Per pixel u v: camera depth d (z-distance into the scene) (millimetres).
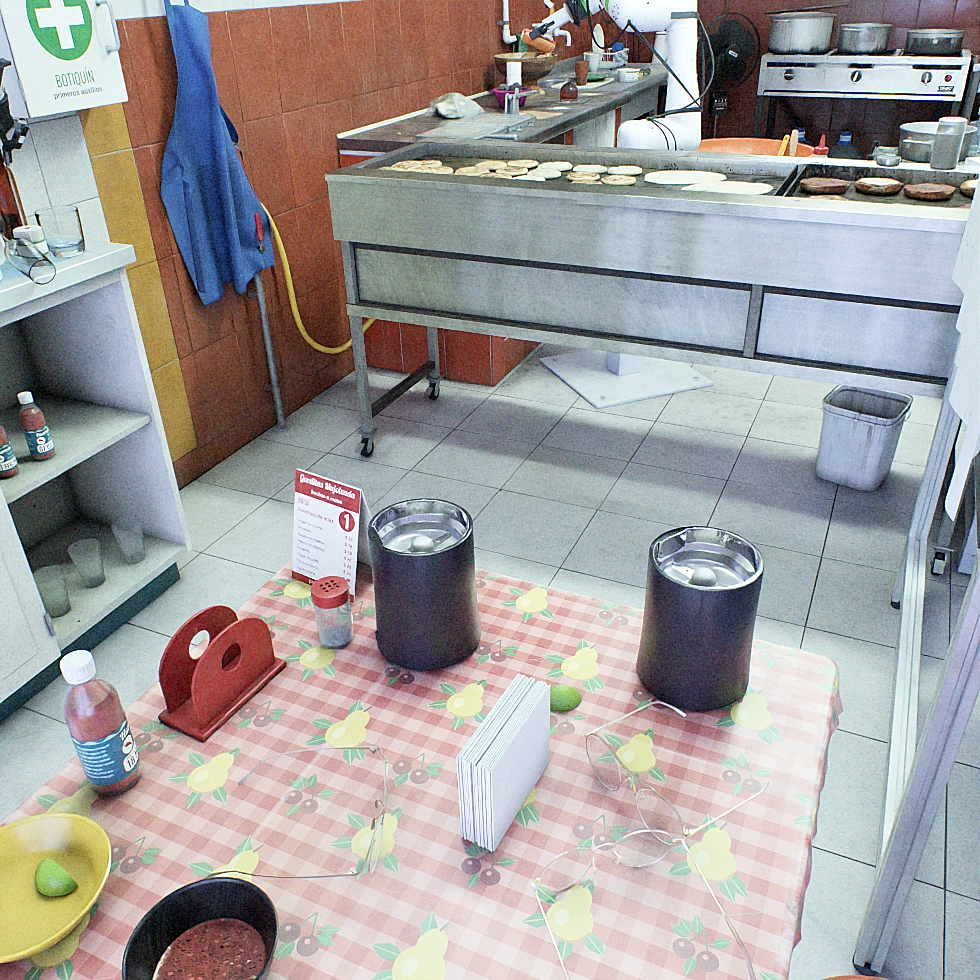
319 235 3271
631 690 962
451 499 2760
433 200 2444
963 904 1545
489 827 775
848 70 5169
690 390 3419
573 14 3367
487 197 2373
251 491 2832
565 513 2675
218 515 2711
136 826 823
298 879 771
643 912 737
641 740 900
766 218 2104
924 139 3556
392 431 3176
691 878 763
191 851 798
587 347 2479
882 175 2447
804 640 2152
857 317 2165
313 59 3044
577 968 697
